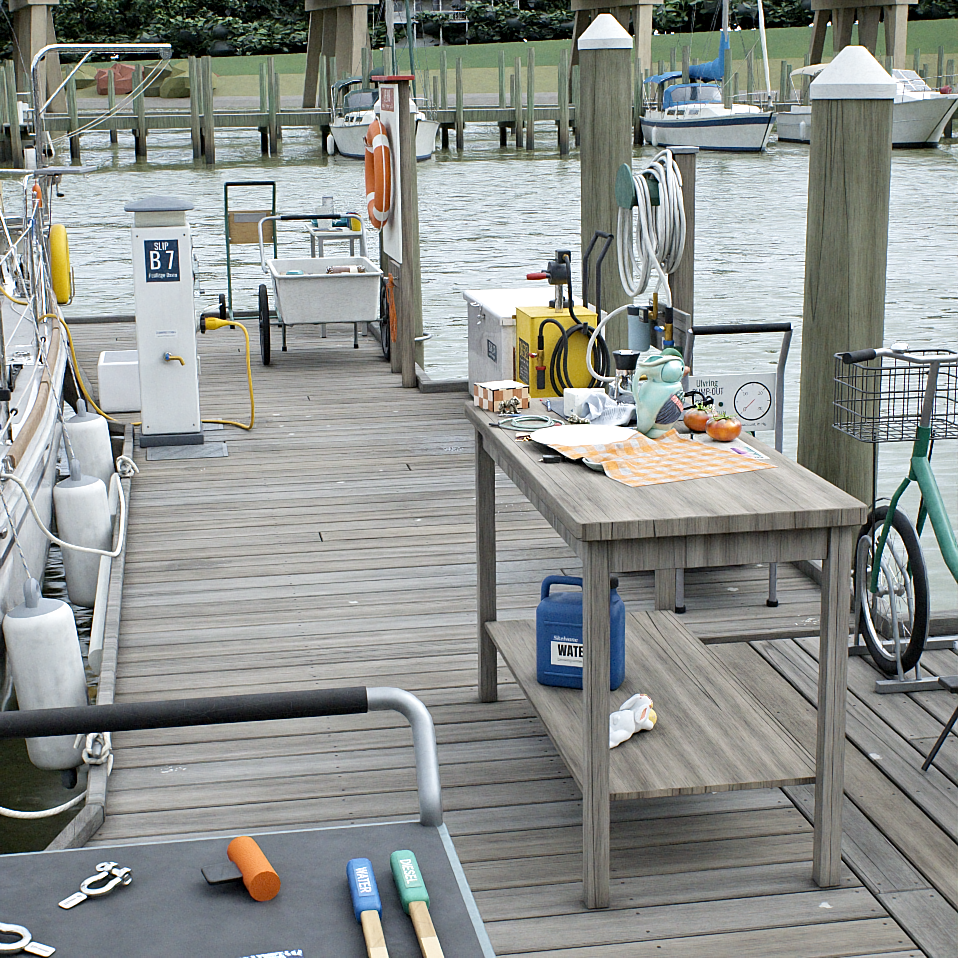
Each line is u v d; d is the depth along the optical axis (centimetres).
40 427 645.4
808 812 423.1
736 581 616.9
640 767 389.6
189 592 612.2
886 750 460.9
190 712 189.7
